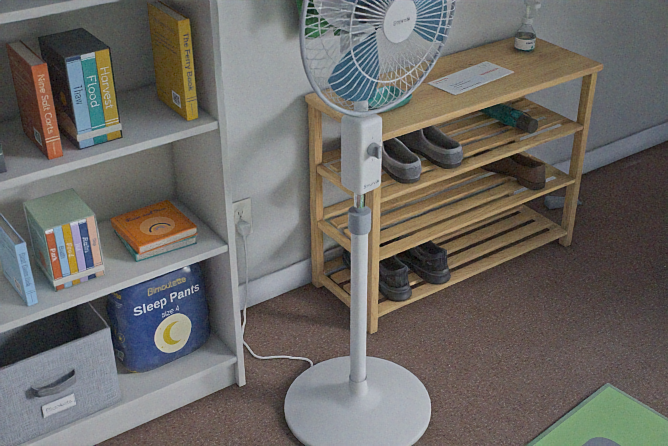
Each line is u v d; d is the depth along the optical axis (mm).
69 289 2012
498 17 2768
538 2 2630
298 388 2356
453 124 2731
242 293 2642
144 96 2106
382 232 2559
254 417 2295
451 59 2663
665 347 2520
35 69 1744
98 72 1829
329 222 2735
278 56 2369
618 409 2306
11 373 1987
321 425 2234
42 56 1885
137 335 2213
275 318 2637
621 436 2227
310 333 2578
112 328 2253
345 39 1824
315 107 2425
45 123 1803
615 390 2366
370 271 2466
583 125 2722
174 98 2014
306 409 2283
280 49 2363
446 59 2663
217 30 1891
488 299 2710
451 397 2354
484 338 2556
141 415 2263
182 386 2300
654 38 3266
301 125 2512
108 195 2231
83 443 2195
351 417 2242
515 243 2967
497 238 2881
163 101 2073
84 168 2162
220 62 1928
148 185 2285
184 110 1987
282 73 2399
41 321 2249
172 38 1923
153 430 2258
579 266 2854
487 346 2526
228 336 2346
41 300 1978
